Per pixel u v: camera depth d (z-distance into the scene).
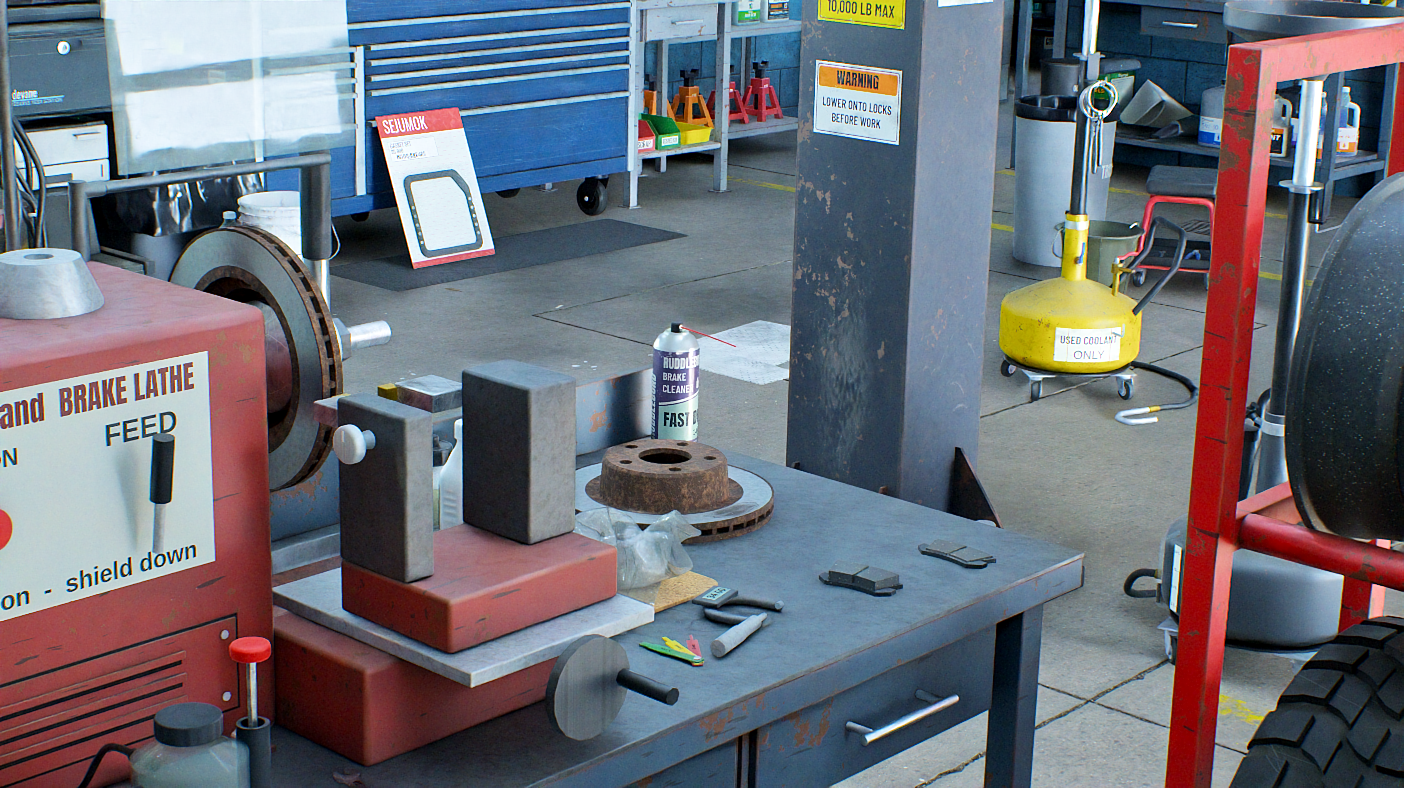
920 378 4.979
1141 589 5.055
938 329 4.994
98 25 6.935
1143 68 10.691
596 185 9.121
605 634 2.120
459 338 7.149
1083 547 5.325
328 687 2.079
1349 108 10.010
